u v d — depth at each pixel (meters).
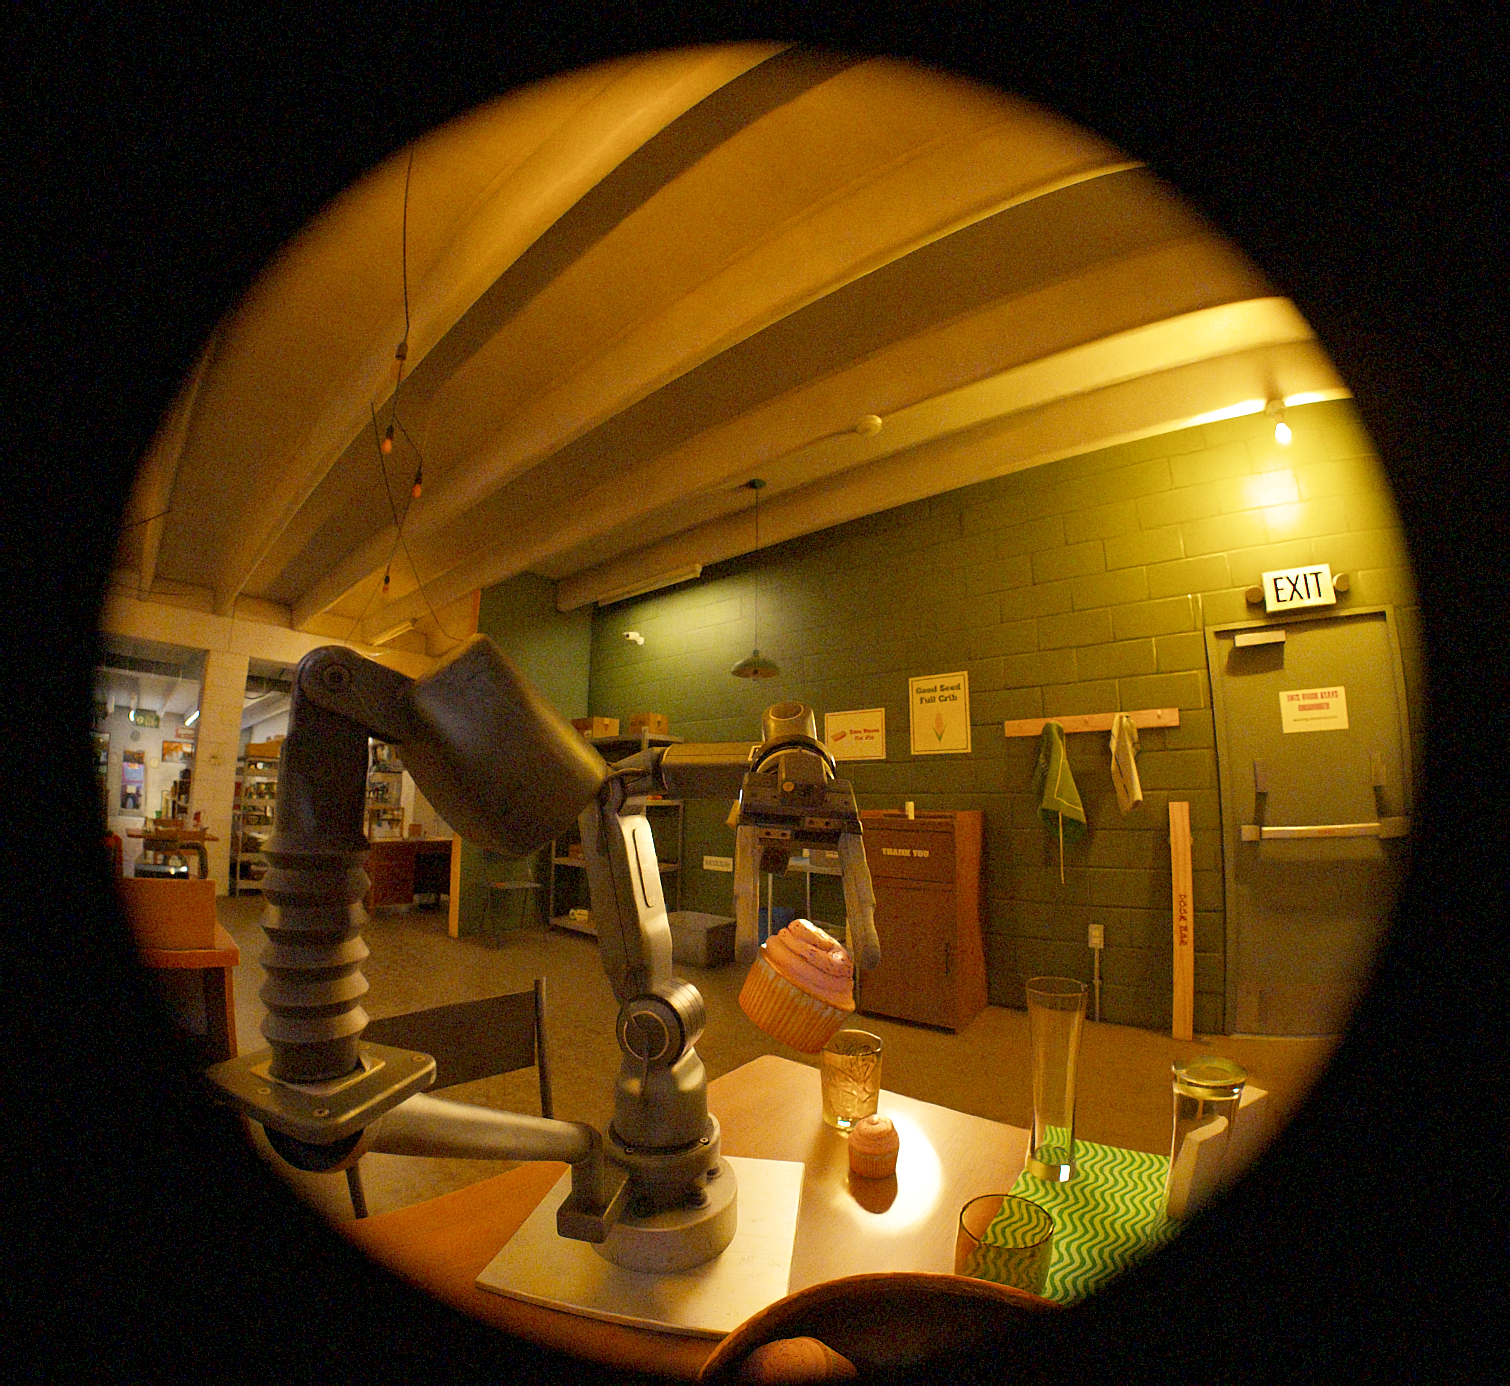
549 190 1.580
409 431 3.230
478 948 4.313
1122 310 2.049
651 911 0.559
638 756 0.556
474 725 0.180
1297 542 2.558
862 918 0.334
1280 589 2.563
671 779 0.558
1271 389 2.328
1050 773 3.012
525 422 3.094
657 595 5.419
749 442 3.179
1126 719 2.935
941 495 3.800
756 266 2.123
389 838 5.267
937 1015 2.874
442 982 3.443
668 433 3.357
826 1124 0.727
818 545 4.362
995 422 3.153
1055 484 3.356
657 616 5.388
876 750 3.858
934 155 1.670
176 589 5.236
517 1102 2.070
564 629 5.719
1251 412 2.445
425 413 3.075
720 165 1.766
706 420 3.237
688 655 5.069
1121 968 2.843
